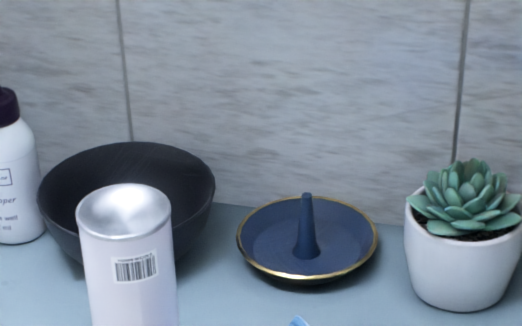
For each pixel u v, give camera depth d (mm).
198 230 874
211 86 908
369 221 910
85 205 640
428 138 885
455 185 812
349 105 886
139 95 931
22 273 911
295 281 871
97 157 936
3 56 944
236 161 945
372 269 897
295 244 909
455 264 817
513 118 856
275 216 936
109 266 628
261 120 915
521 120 855
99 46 914
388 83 866
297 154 925
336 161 919
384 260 905
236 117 919
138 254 624
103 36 907
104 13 894
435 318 851
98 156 936
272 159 935
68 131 972
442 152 889
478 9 812
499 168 884
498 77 839
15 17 918
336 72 872
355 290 878
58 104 958
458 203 813
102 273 634
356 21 842
